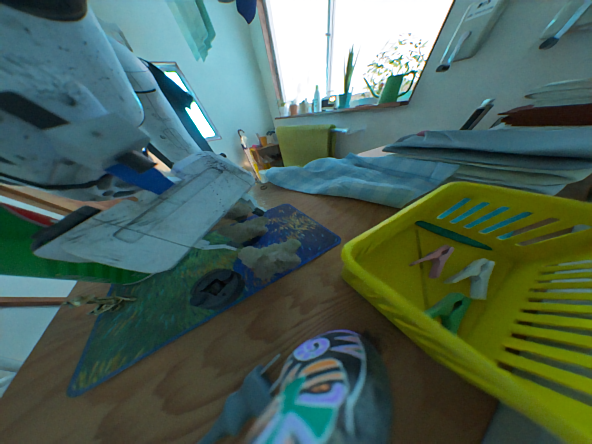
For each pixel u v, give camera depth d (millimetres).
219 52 1212
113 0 864
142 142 77
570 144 165
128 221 110
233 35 1187
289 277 154
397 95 743
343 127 1124
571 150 157
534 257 122
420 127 774
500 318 94
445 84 619
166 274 174
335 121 1143
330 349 74
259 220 196
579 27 372
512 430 70
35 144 69
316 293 138
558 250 110
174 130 333
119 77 113
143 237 114
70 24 79
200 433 82
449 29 532
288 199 297
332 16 808
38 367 115
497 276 128
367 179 314
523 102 515
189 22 804
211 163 158
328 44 889
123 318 137
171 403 92
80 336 130
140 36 986
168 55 1096
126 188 132
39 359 120
